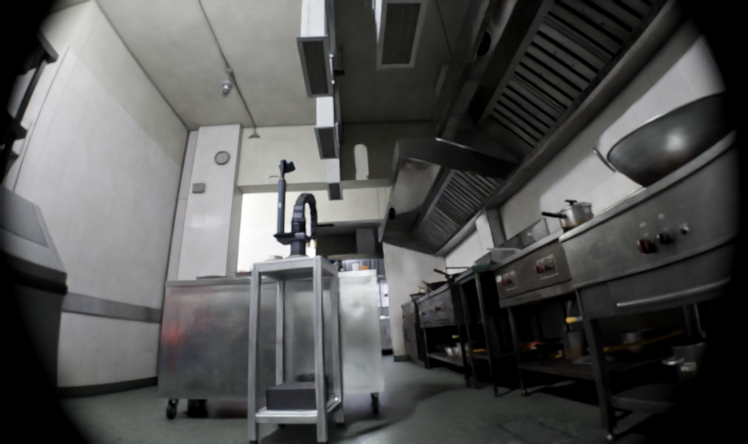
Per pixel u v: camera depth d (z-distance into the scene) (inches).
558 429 49.97
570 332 74.62
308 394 60.81
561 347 86.34
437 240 215.28
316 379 59.09
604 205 82.30
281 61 144.55
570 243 49.98
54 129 88.88
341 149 184.62
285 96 166.35
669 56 58.05
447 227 190.58
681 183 30.12
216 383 77.01
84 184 102.76
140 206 136.10
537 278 69.28
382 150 185.37
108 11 108.75
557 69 78.29
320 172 178.50
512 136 106.01
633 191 69.73
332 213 246.82
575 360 66.51
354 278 88.53
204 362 78.73
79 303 95.65
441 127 106.79
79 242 98.95
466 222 166.98
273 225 241.46
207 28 123.94
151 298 139.23
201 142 178.69
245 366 79.00
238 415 80.20
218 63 141.69
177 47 130.48
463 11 126.31
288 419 57.10
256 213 244.58
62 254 90.84
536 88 86.72
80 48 98.45
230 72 146.05
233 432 64.36
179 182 172.54
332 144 123.03
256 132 186.95
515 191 129.67
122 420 68.06
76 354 90.94
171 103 162.33
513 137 105.99
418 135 190.19
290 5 118.88
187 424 69.72
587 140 87.44
